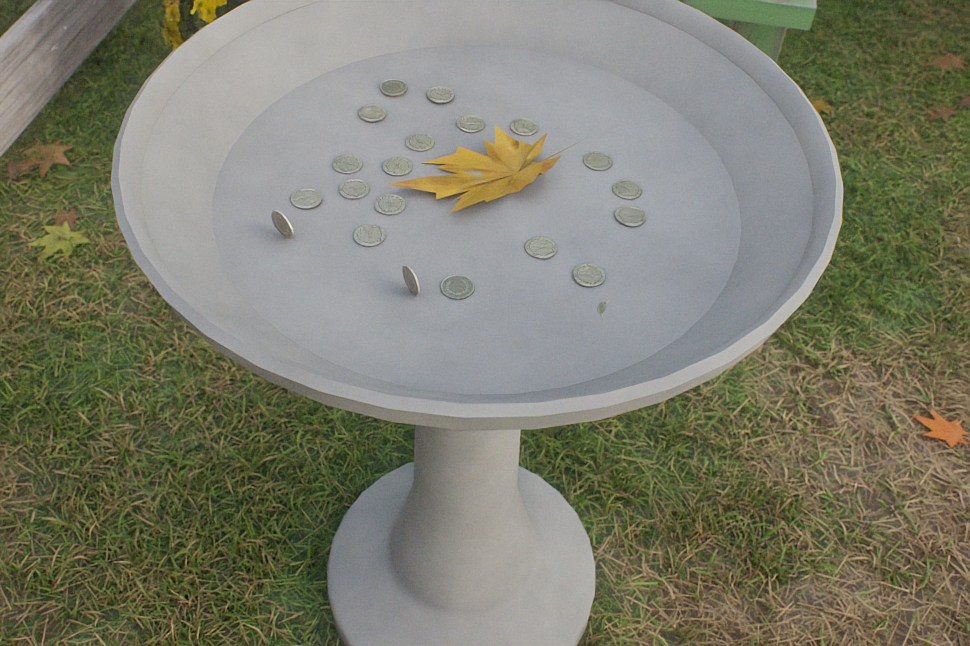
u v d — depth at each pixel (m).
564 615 1.089
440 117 0.782
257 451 1.252
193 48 0.731
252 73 0.769
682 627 1.127
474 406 0.508
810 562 1.190
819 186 0.657
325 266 0.660
